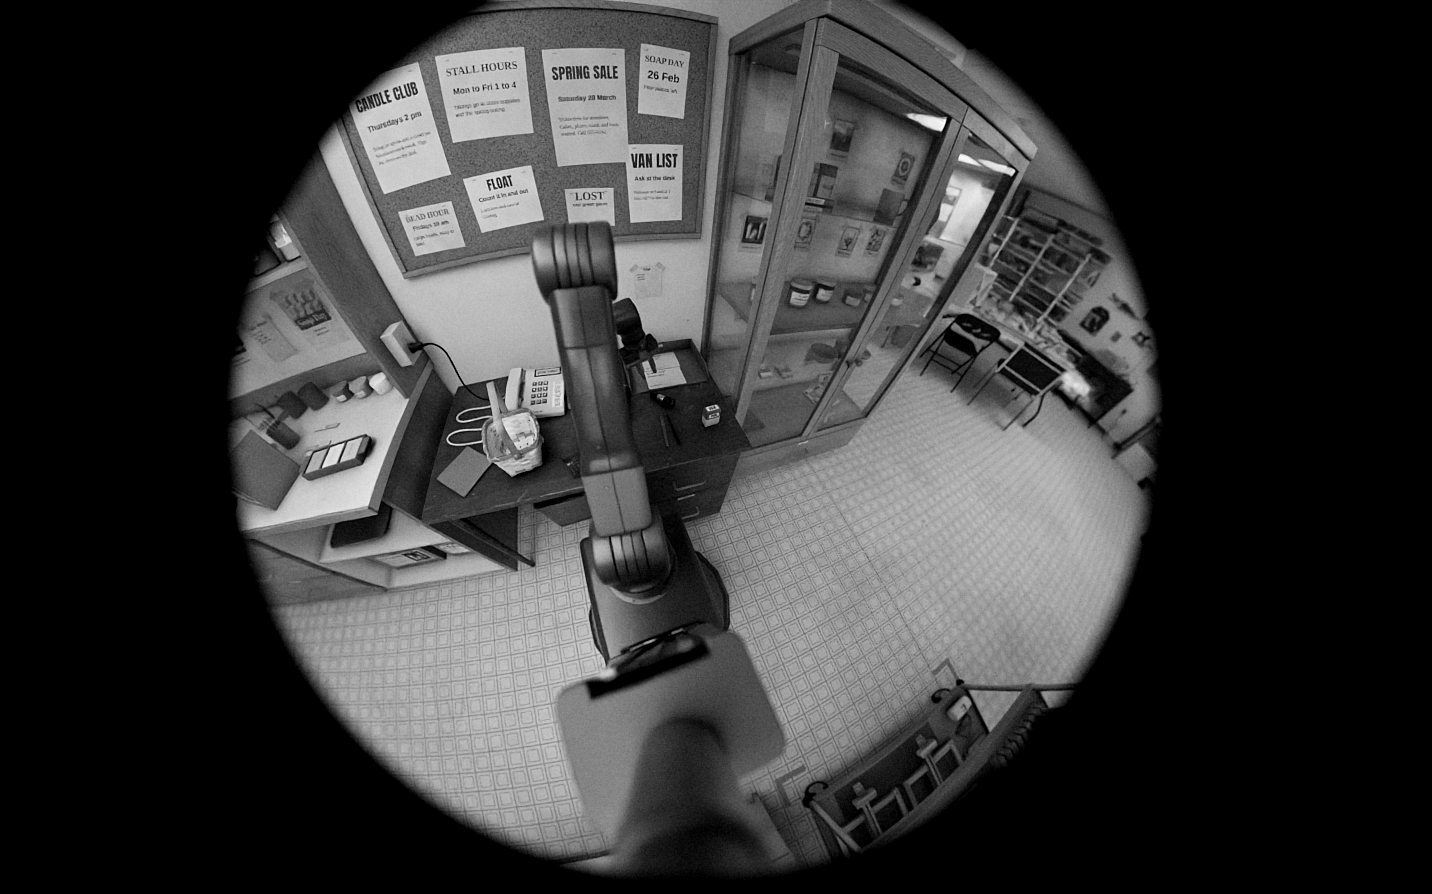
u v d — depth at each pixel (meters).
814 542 1.409
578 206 0.691
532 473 0.762
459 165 0.498
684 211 0.798
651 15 0.382
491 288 0.778
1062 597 1.101
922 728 0.701
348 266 0.469
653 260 0.906
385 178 0.435
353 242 0.477
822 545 1.399
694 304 1.093
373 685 0.713
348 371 0.715
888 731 0.807
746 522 1.468
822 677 0.983
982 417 2.229
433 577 1.015
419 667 0.825
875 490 1.641
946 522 1.498
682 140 0.637
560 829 0.539
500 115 0.455
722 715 0.137
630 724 0.130
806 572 1.302
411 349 0.680
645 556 0.393
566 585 1.184
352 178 0.398
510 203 0.618
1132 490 1.691
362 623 0.866
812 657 1.041
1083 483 1.742
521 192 0.608
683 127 0.611
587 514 1.357
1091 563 1.222
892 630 1.104
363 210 0.462
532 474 0.760
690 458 0.841
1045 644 0.938
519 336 0.937
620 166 0.646
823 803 0.565
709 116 0.599
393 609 0.952
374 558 0.865
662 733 0.117
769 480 1.652
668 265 0.936
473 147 0.483
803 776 0.720
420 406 0.769
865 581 1.271
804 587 1.252
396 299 0.664
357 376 0.743
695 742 0.103
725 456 0.885
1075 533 1.401
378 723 0.620
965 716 0.696
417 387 0.754
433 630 0.942
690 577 0.573
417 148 0.426
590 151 0.593
